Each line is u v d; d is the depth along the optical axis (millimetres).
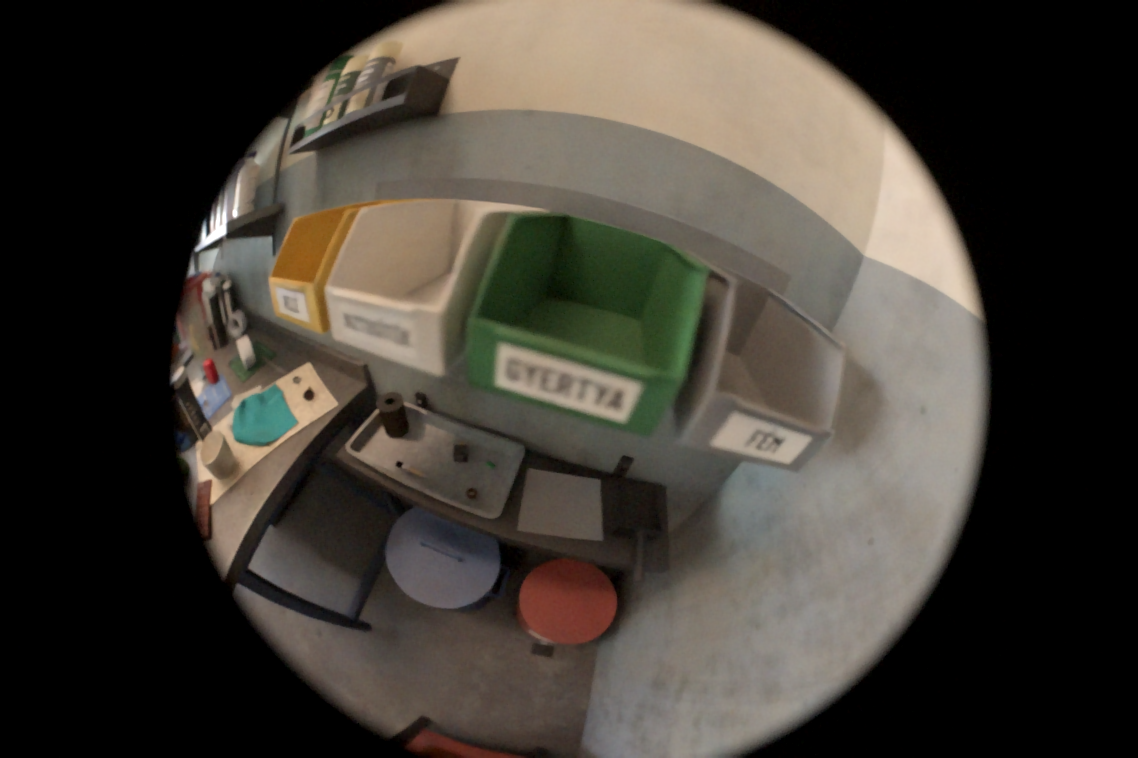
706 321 213
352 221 181
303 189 283
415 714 293
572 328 315
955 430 74
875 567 130
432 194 321
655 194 298
